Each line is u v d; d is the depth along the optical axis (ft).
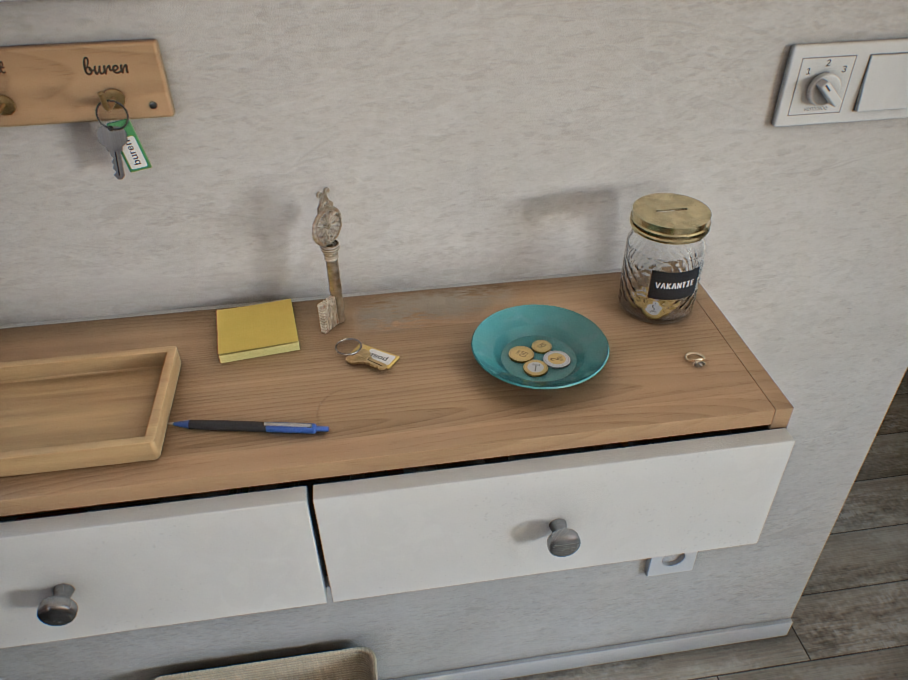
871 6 2.318
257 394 2.230
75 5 1.981
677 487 2.202
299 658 3.862
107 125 2.086
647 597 4.188
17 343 2.440
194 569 2.089
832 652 4.551
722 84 2.398
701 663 4.501
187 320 2.535
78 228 2.357
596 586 4.041
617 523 2.263
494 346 2.341
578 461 2.099
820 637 4.630
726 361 2.337
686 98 2.408
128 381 2.262
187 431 2.106
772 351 3.164
